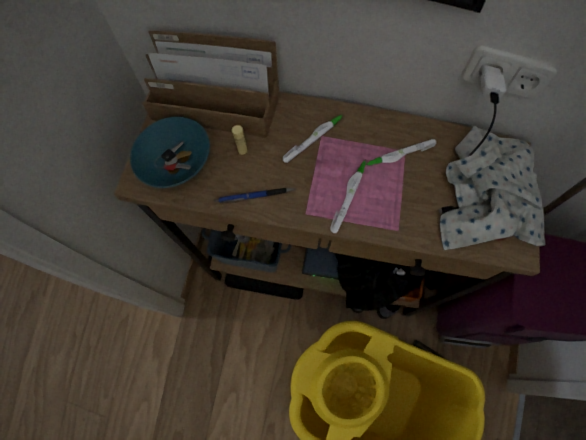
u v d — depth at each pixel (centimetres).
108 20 59.6
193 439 116.2
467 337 104.5
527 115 60.4
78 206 64.4
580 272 73.4
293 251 120.2
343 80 65.1
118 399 121.1
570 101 53.4
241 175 63.2
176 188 62.6
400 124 66.5
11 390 120.8
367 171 62.9
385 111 67.7
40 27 44.7
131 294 89.9
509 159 59.4
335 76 64.5
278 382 123.5
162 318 132.3
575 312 70.1
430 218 59.6
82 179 64.1
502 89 49.9
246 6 53.2
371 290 110.2
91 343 128.7
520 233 57.1
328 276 115.0
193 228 131.7
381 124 66.6
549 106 56.4
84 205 66.2
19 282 137.6
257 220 60.2
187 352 127.7
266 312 132.7
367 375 85.9
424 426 102.5
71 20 50.7
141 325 131.4
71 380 123.3
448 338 118.2
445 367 86.2
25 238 50.3
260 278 117.2
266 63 60.7
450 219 57.2
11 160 45.8
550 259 75.0
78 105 58.5
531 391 102.0
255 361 126.3
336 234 59.0
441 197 61.0
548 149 67.2
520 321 70.3
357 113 67.6
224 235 66.4
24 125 46.9
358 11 50.1
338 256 113.3
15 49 41.4
